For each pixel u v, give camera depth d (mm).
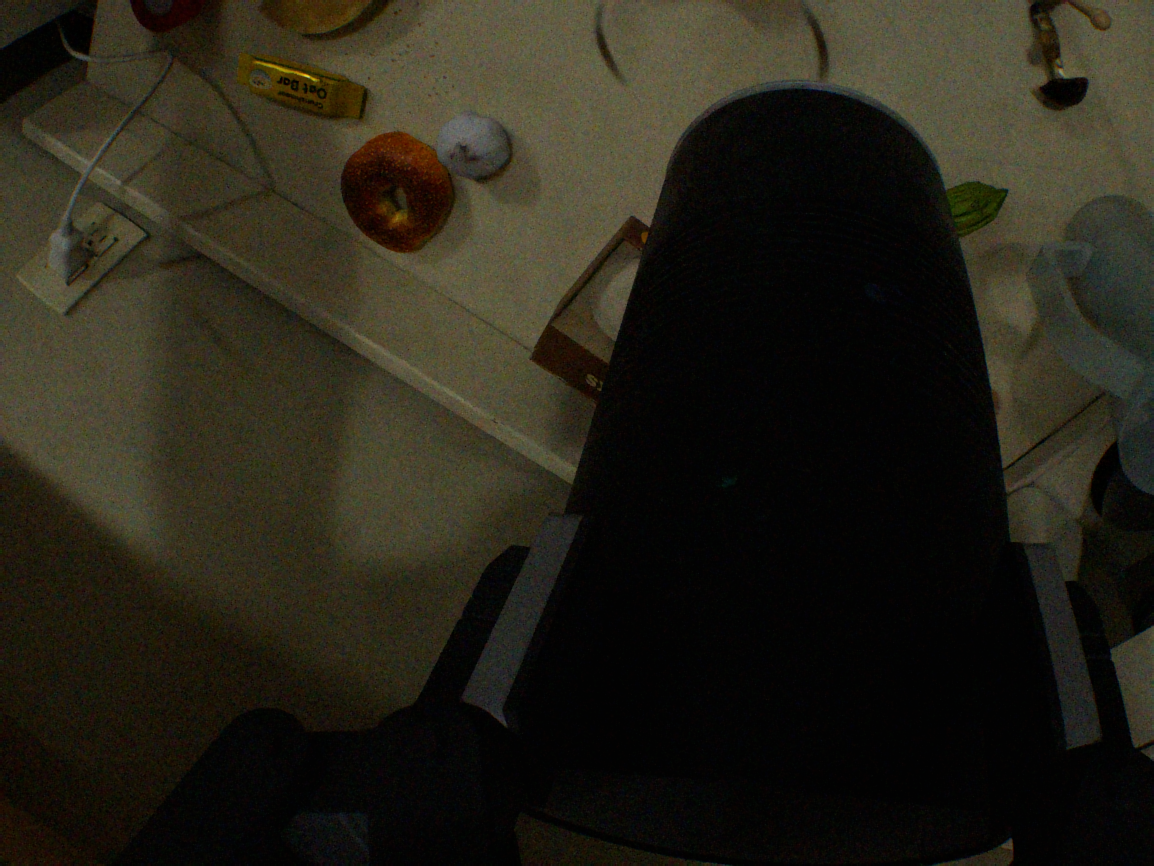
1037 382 505
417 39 453
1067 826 51
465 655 87
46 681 336
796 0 370
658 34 413
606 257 547
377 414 569
